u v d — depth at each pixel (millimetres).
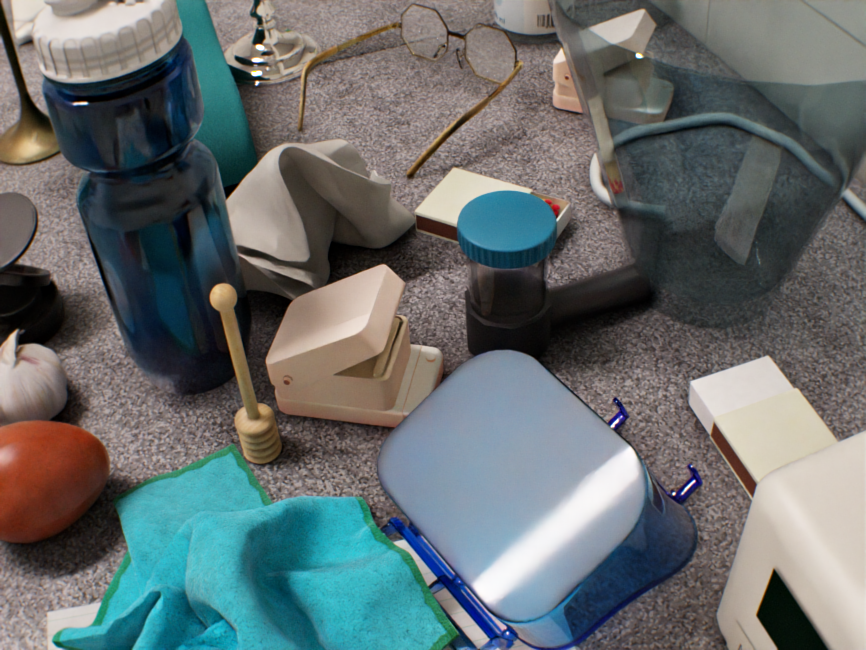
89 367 573
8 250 551
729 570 457
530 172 683
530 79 771
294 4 890
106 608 454
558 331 574
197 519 432
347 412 527
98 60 402
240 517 430
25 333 575
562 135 713
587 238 631
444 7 867
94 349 584
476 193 642
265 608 426
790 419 498
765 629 378
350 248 636
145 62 413
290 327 524
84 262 643
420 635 427
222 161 650
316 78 789
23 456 453
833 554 334
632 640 435
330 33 844
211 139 644
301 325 519
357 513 479
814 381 536
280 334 525
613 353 560
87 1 406
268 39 789
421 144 713
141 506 485
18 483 448
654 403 532
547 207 519
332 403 524
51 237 665
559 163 689
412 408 521
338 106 757
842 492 351
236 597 390
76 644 419
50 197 699
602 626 441
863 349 551
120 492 508
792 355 551
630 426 522
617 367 552
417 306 595
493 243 500
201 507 491
